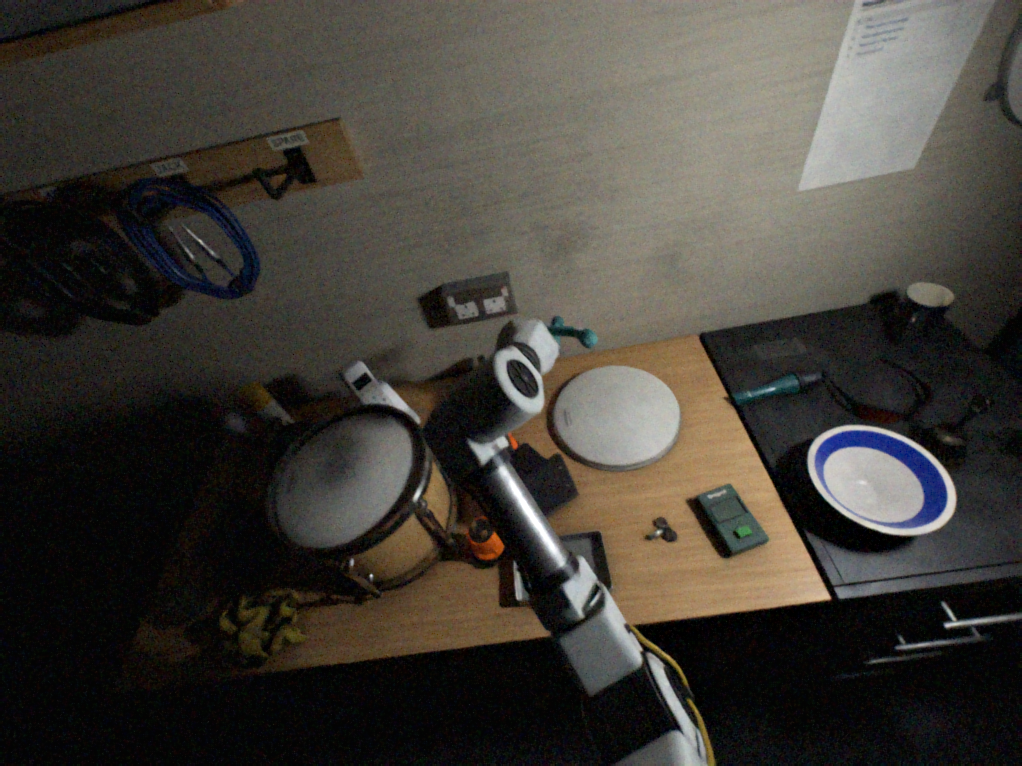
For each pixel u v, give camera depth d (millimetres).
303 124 702
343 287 929
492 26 629
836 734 1239
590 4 620
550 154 764
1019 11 664
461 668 1324
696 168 801
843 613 753
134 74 638
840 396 901
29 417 1146
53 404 1117
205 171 725
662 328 1086
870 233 931
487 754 1342
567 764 1296
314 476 761
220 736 1493
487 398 445
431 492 771
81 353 1005
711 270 969
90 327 955
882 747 1208
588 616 466
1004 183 870
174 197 686
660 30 648
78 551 1490
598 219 860
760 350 1012
